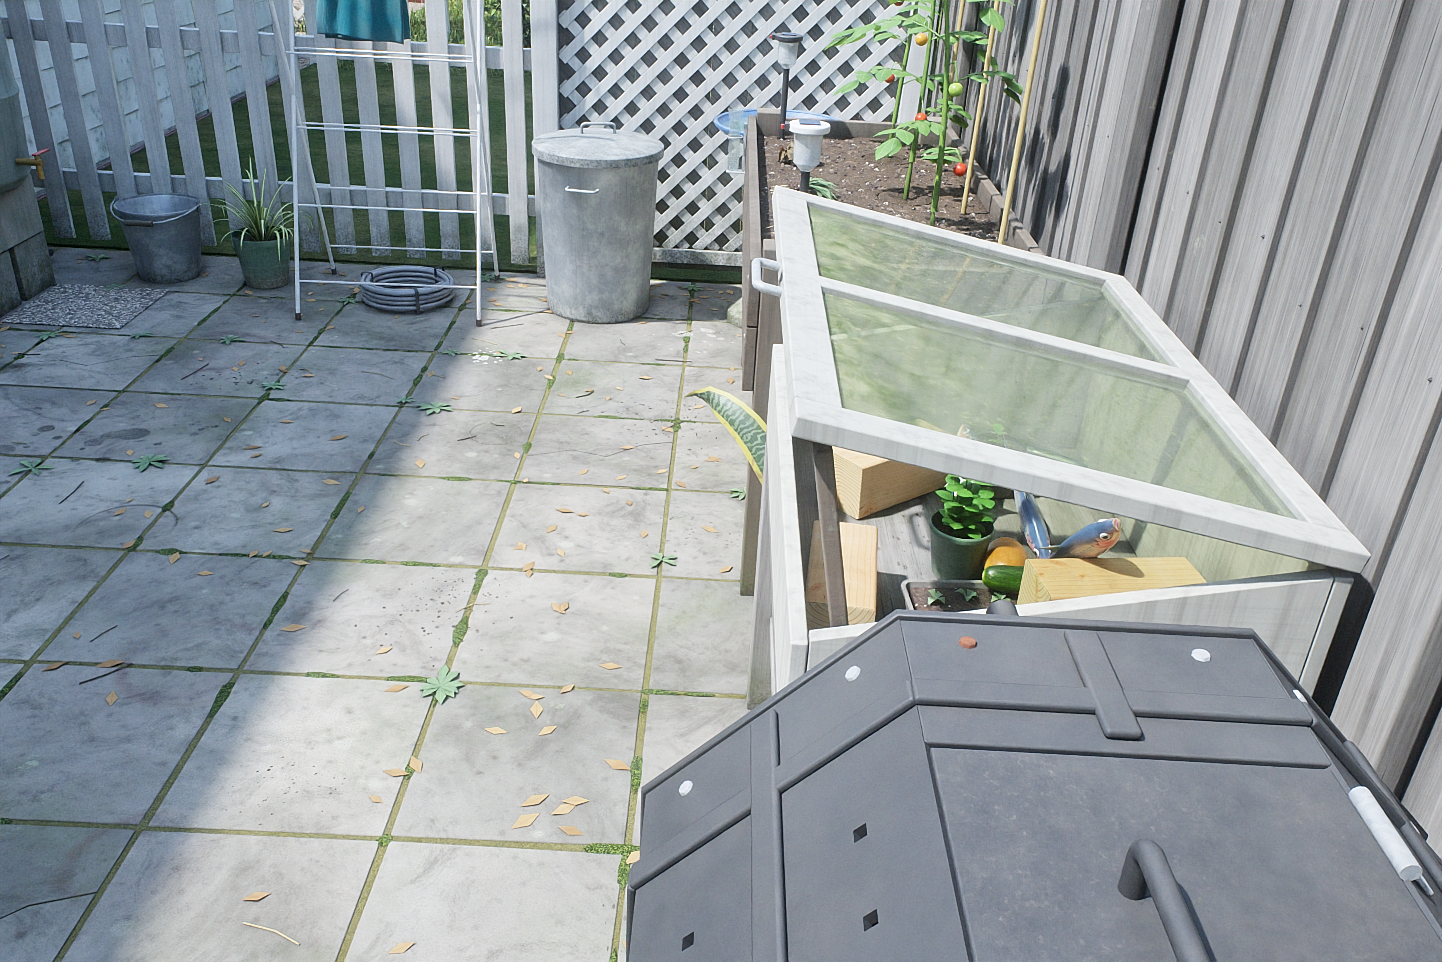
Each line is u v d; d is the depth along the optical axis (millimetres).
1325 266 1386
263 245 4150
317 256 4619
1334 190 1370
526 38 8578
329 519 2869
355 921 1824
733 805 813
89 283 4210
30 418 3261
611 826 2018
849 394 1228
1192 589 1224
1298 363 1443
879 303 1507
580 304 4073
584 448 3265
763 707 881
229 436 3230
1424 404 1176
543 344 3918
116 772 2080
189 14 6416
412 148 4331
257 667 2353
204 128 6396
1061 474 1162
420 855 1942
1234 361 1605
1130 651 820
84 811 1996
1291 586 1208
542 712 2272
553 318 4134
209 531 2792
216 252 4598
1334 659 1315
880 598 1624
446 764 2134
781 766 804
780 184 2988
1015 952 590
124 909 1824
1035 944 595
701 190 4381
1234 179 1638
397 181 5654
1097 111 2280
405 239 4866
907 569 1694
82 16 4146
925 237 1880
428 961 1763
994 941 595
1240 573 1414
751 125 3393
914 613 841
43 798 2018
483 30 4135
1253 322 1568
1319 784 710
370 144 4327
